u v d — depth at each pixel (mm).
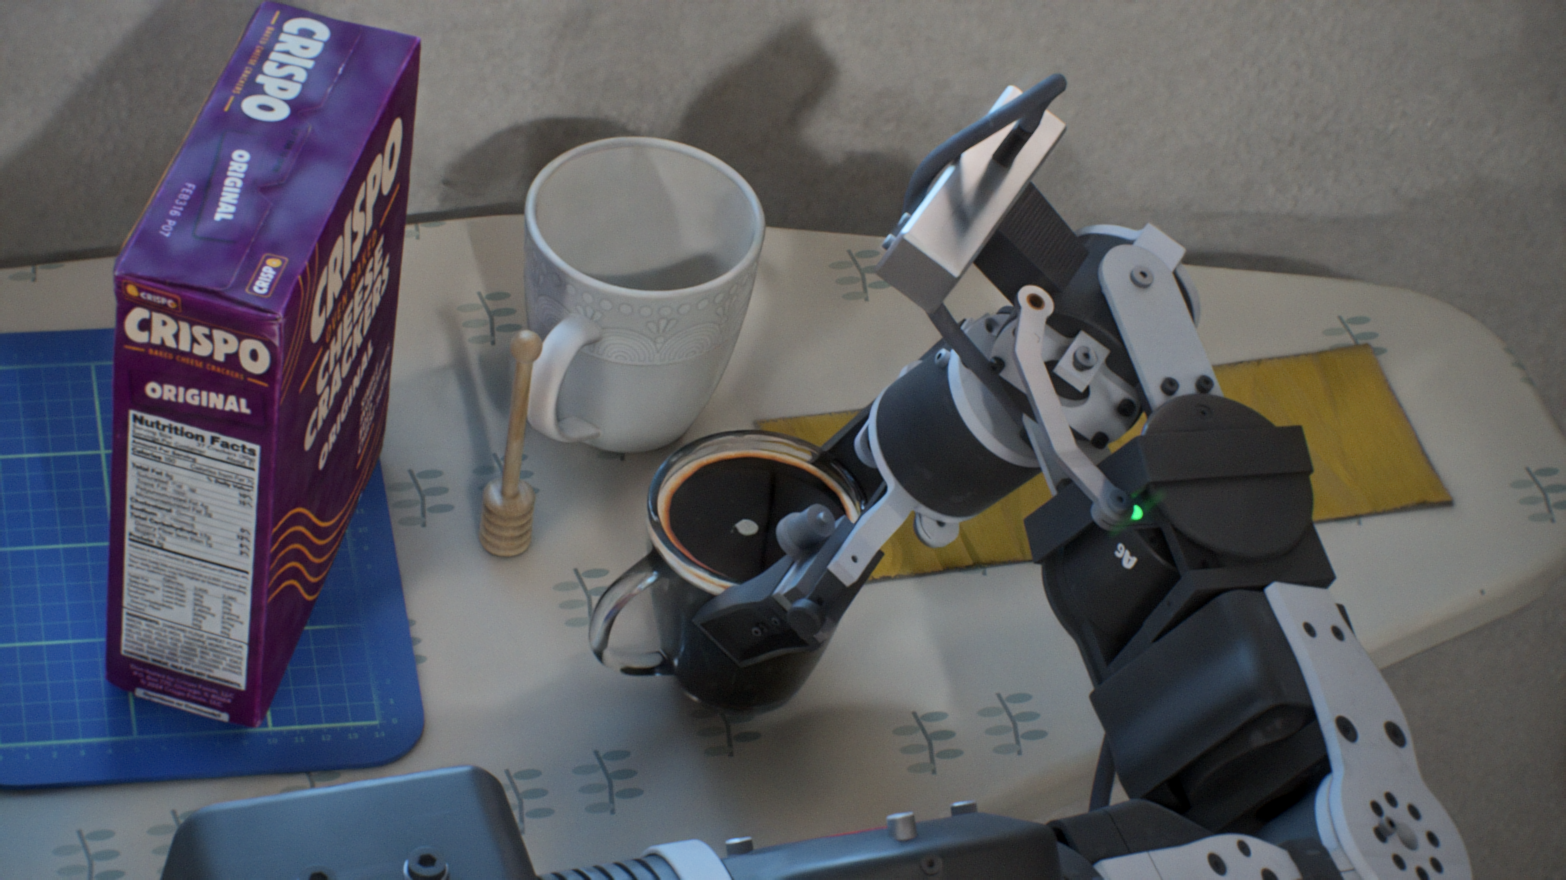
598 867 1318
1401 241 2211
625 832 1732
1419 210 2199
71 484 1826
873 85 2045
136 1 1899
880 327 1944
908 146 2077
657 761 1759
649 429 1856
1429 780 2520
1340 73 2120
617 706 1777
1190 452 1535
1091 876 1371
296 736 1745
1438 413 1942
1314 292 1988
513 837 1283
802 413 1902
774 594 1638
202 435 1644
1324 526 1887
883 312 1950
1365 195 2182
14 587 1784
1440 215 2206
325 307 1657
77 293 1908
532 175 2027
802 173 2071
